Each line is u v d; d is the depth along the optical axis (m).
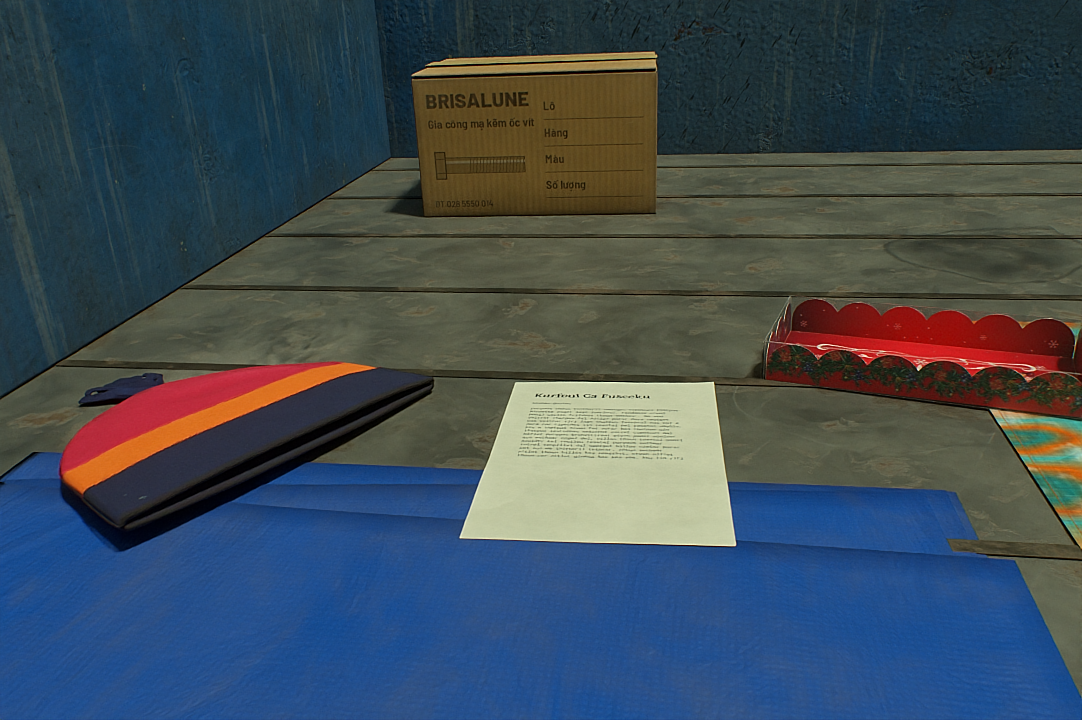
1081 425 0.584
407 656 0.410
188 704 0.388
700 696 0.380
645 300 0.845
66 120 0.761
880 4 1.371
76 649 0.423
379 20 1.497
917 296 0.820
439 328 0.800
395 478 0.559
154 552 0.493
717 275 0.905
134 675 0.405
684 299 0.843
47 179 0.740
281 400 0.616
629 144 1.110
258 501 0.540
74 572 0.479
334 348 0.766
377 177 1.429
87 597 0.459
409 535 0.499
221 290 0.927
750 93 1.450
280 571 0.473
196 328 0.826
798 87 1.435
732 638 0.412
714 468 0.556
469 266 0.968
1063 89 1.377
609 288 0.882
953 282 0.856
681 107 1.475
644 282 0.894
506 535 0.494
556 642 0.414
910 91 1.412
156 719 0.380
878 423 0.602
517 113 1.110
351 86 1.386
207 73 0.978
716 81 1.451
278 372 0.678
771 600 0.435
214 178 0.998
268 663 0.409
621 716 0.371
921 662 0.393
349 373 0.676
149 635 0.430
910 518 0.495
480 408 0.648
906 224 1.049
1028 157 1.364
